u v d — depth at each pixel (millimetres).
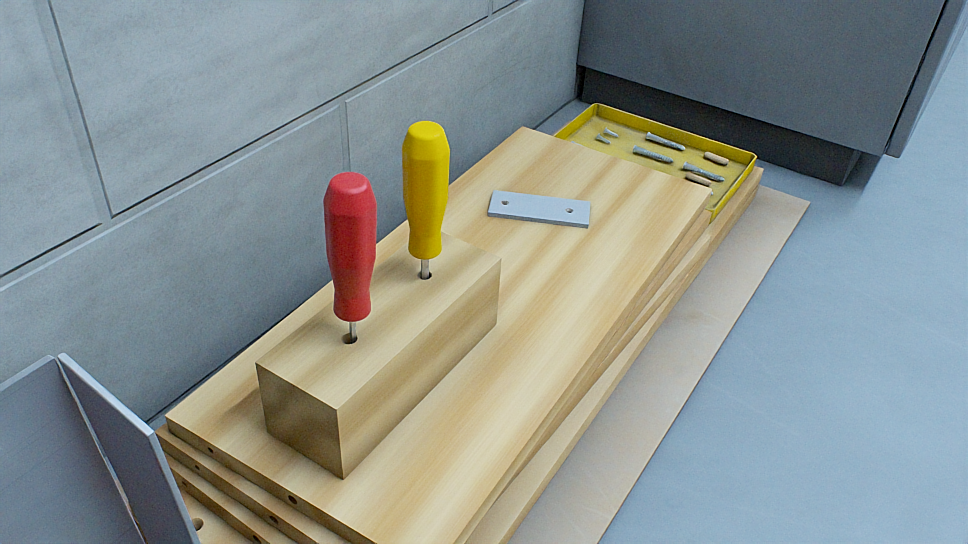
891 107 959
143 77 560
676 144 1013
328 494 535
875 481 684
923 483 685
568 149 904
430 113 887
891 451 710
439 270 613
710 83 1068
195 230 656
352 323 540
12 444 249
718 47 1038
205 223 662
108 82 539
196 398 595
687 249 817
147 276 631
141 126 574
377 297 586
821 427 728
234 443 565
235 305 732
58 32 498
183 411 585
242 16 614
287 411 540
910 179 1073
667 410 727
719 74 1055
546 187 840
